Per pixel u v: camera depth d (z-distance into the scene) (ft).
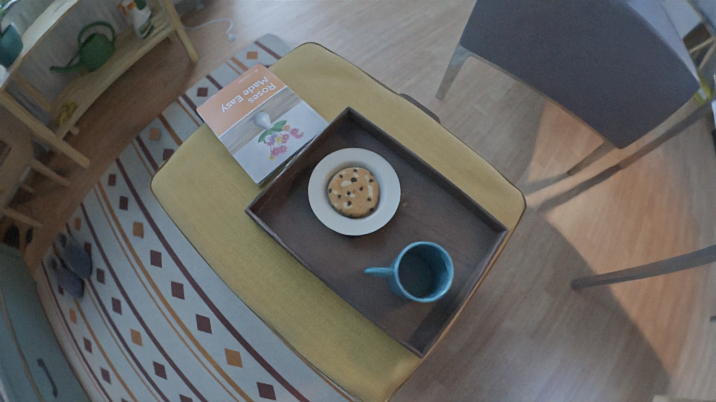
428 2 4.364
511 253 3.126
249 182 1.669
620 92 2.005
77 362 2.201
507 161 3.480
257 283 1.502
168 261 2.790
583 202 3.415
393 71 3.759
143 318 2.559
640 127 2.126
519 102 3.809
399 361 1.437
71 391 1.737
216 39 3.799
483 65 3.965
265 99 1.788
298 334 1.459
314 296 1.508
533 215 3.289
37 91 2.100
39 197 2.789
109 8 2.492
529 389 2.648
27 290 2.002
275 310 1.479
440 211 1.668
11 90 1.705
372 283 1.523
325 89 1.902
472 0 4.542
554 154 3.595
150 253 2.790
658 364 2.710
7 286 1.621
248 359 2.579
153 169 3.087
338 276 1.521
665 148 4.054
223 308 2.711
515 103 3.793
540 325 2.889
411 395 2.602
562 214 3.329
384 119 1.859
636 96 1.901
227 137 1.690
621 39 1.589
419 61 3.859
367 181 1.638
